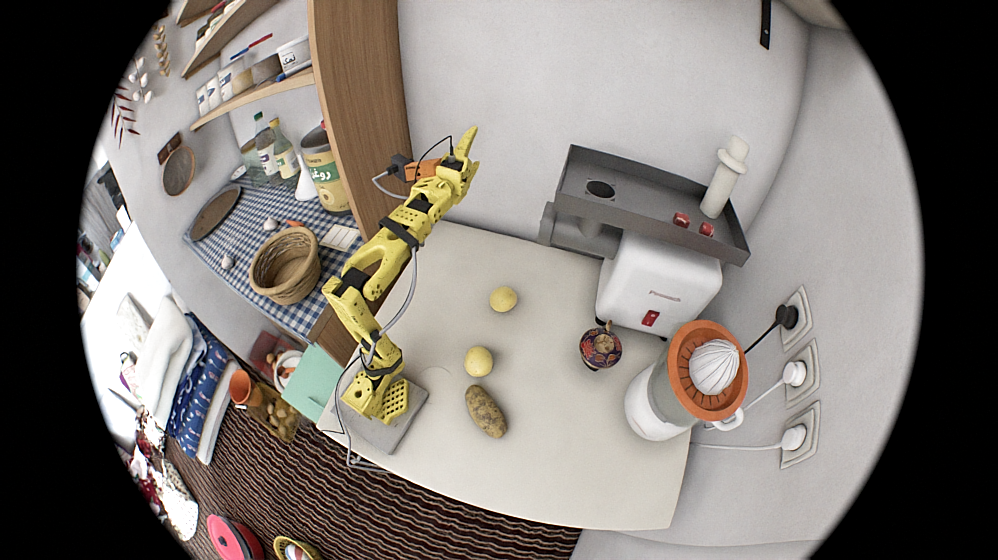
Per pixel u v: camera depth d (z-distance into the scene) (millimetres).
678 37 302
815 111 191
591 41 372
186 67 255
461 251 705
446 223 766
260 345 1215
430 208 392
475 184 684
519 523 901
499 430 429
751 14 172
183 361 722
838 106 111
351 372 503
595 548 647
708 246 352
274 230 635
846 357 126
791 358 265
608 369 525
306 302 504
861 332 103
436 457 417
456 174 422
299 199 708
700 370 315
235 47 431
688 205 433
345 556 662
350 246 600
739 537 144
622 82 410
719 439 385
